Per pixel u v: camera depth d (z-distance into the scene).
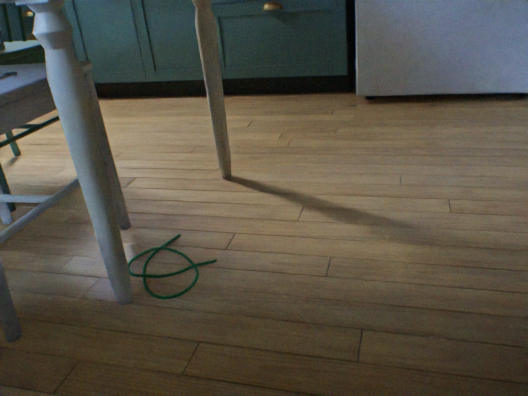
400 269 1.049
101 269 1.158
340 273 1.056
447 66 2.036
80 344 0.926
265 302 0.989
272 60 2.402
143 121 2.295
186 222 1.335
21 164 1.896
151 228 1.321
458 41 1.984
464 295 0.952
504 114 1.910
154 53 2.552
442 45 2.006
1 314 0.926
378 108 2.137
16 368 0.883
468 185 1.382
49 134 2.239
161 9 2.437
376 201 1.345
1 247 1.302
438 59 2.034
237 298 1.009
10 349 0.936
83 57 2.665
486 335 0.851
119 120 2.347
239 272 1.094
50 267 1.187
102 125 1.204
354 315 0.929
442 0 1.934
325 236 1.201
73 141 0.857
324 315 0.937
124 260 0.990
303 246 1.169
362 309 0.942
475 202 1.287
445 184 1.401
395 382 0.776
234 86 2.586
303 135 1.902
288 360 0.840
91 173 0.886
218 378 0.818
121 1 2.466
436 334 0.864
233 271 1.100
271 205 1.381
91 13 2.547
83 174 0.885
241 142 1.893
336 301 0.971
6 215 1.416
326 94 2.434
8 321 0.934
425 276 1.019
